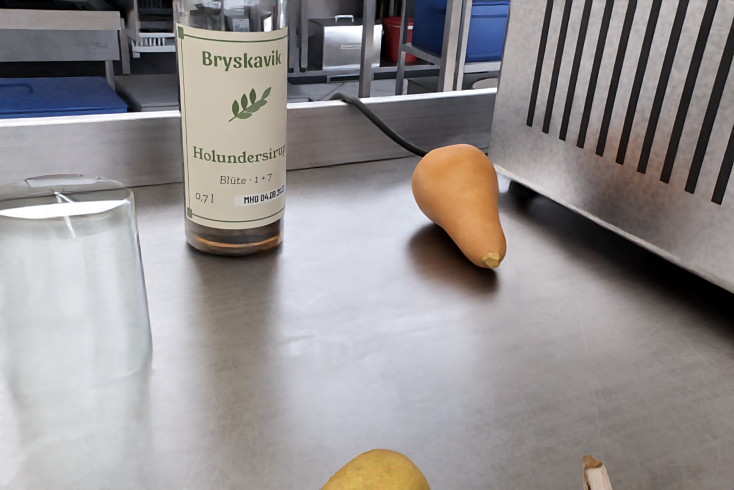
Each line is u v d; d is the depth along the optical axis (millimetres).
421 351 440
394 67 5069
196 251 541
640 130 533
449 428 379
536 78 617
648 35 517
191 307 471
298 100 2759
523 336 462
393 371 420
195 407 383
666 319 493
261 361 422
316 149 711
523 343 455
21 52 3937
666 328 483
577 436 381
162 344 432
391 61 5219
